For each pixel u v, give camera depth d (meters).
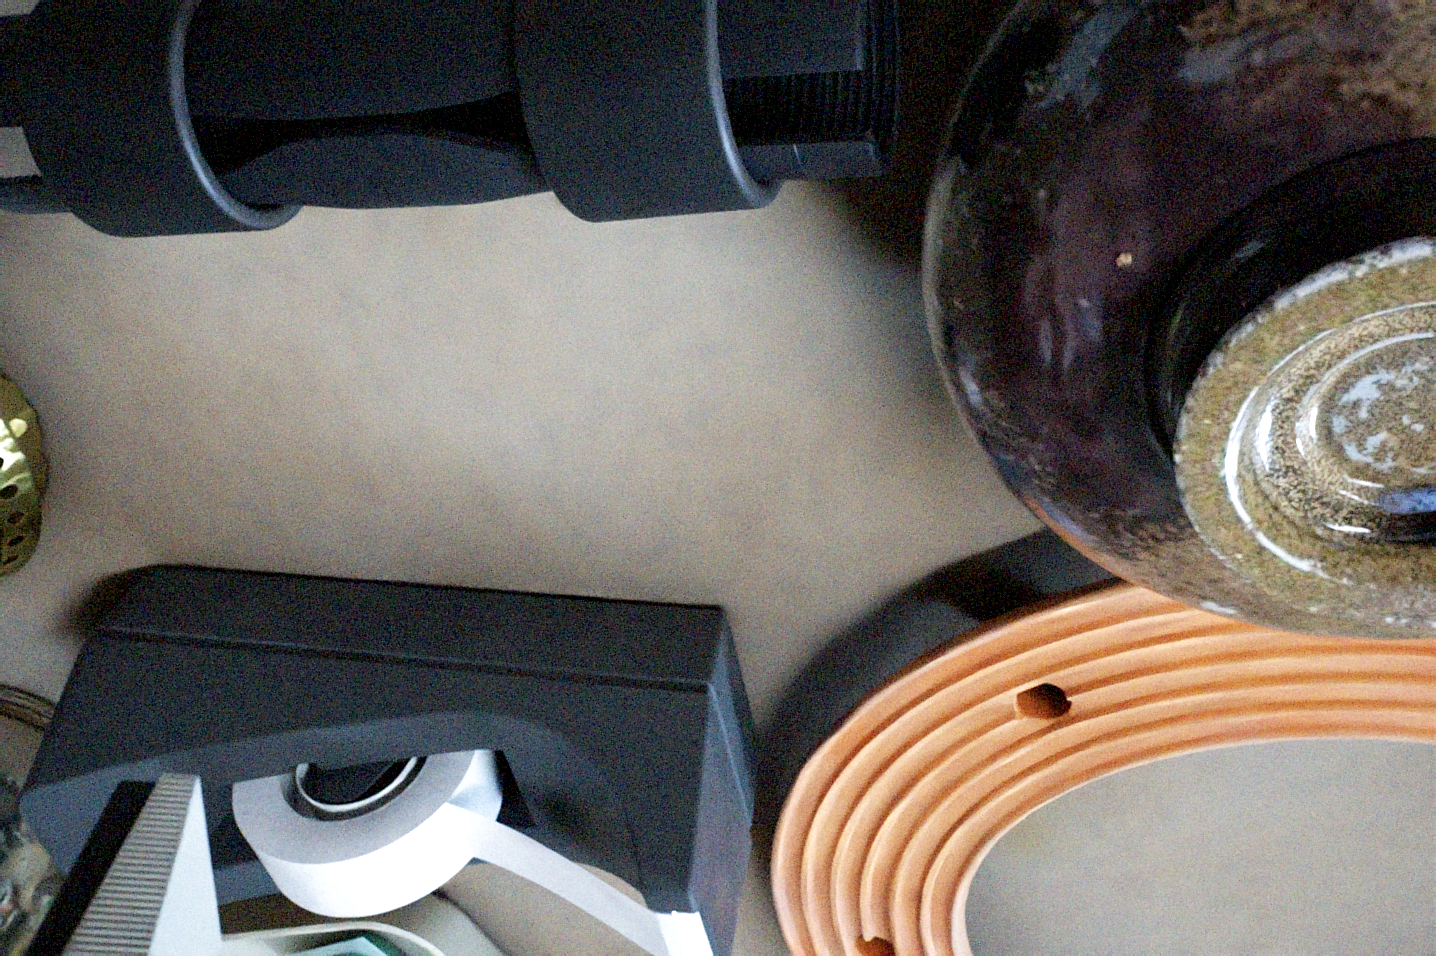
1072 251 0.158
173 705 0.290
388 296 0.256
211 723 0.285
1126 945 0.339
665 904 0.247
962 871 0.297
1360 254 0.132
